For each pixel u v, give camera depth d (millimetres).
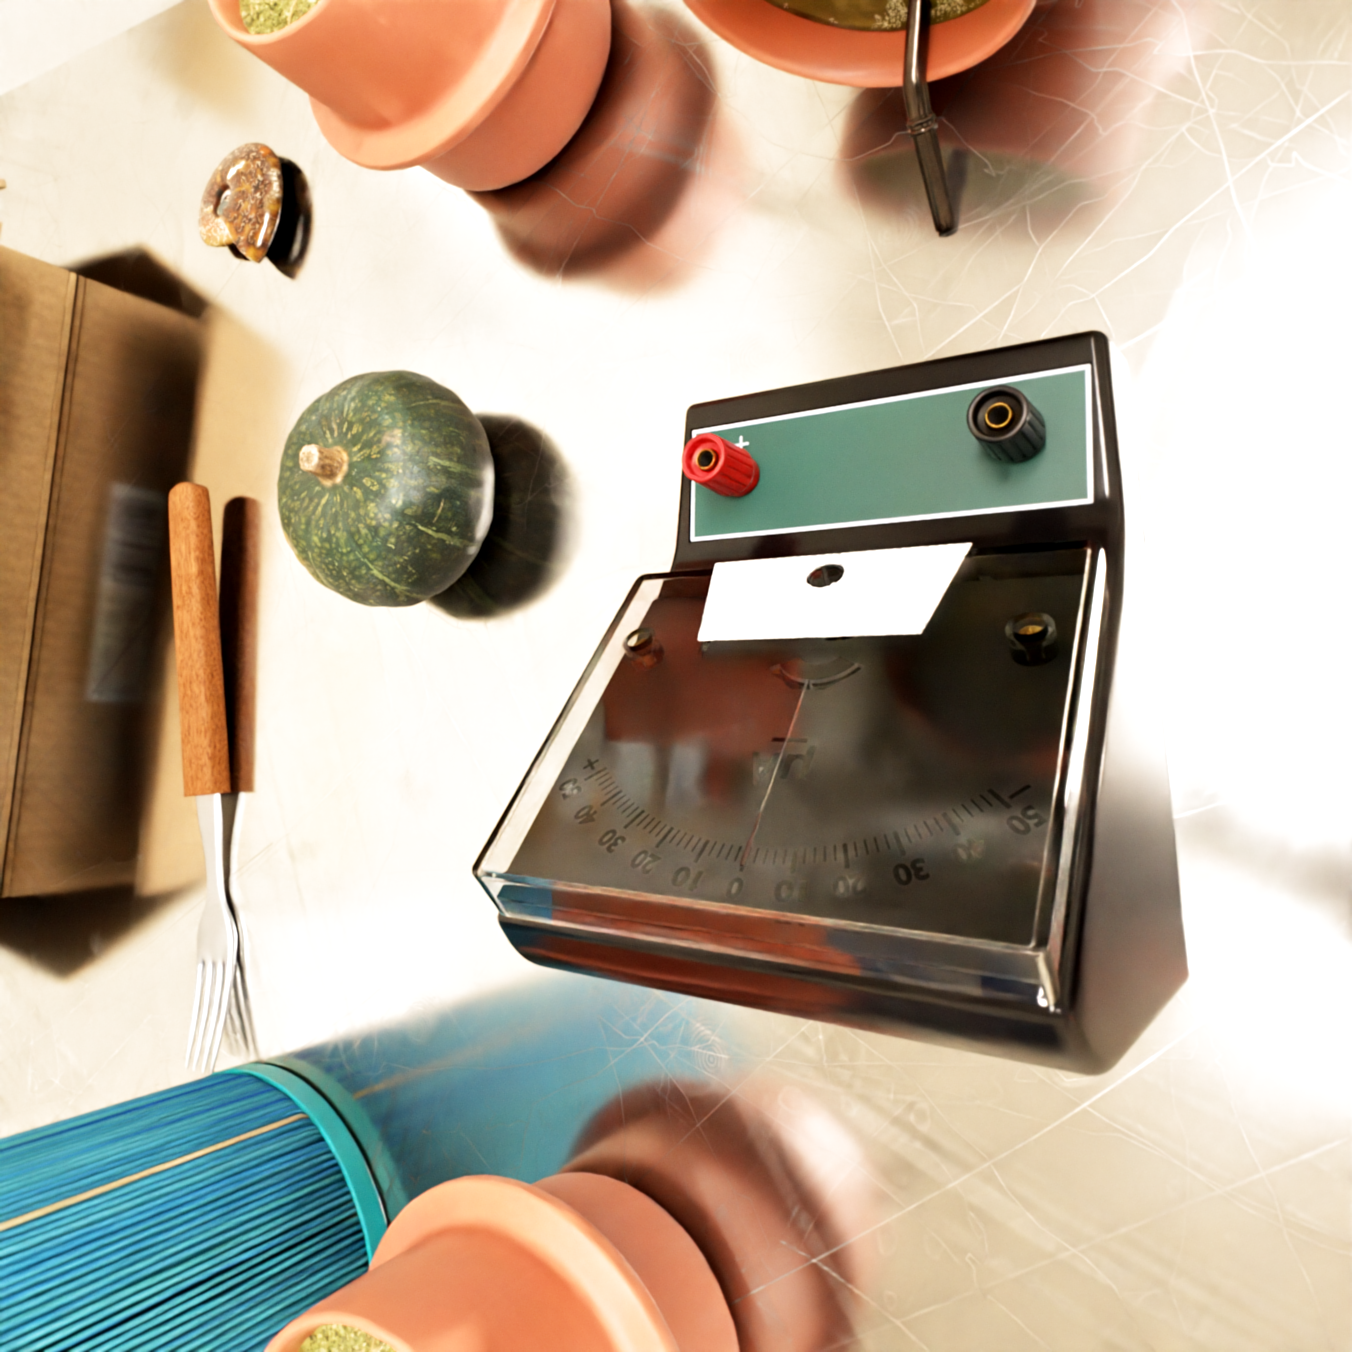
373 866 340
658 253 295
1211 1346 196
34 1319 244
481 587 323
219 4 276
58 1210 266
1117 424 205
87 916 438
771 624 203
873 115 260
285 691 375
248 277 411
